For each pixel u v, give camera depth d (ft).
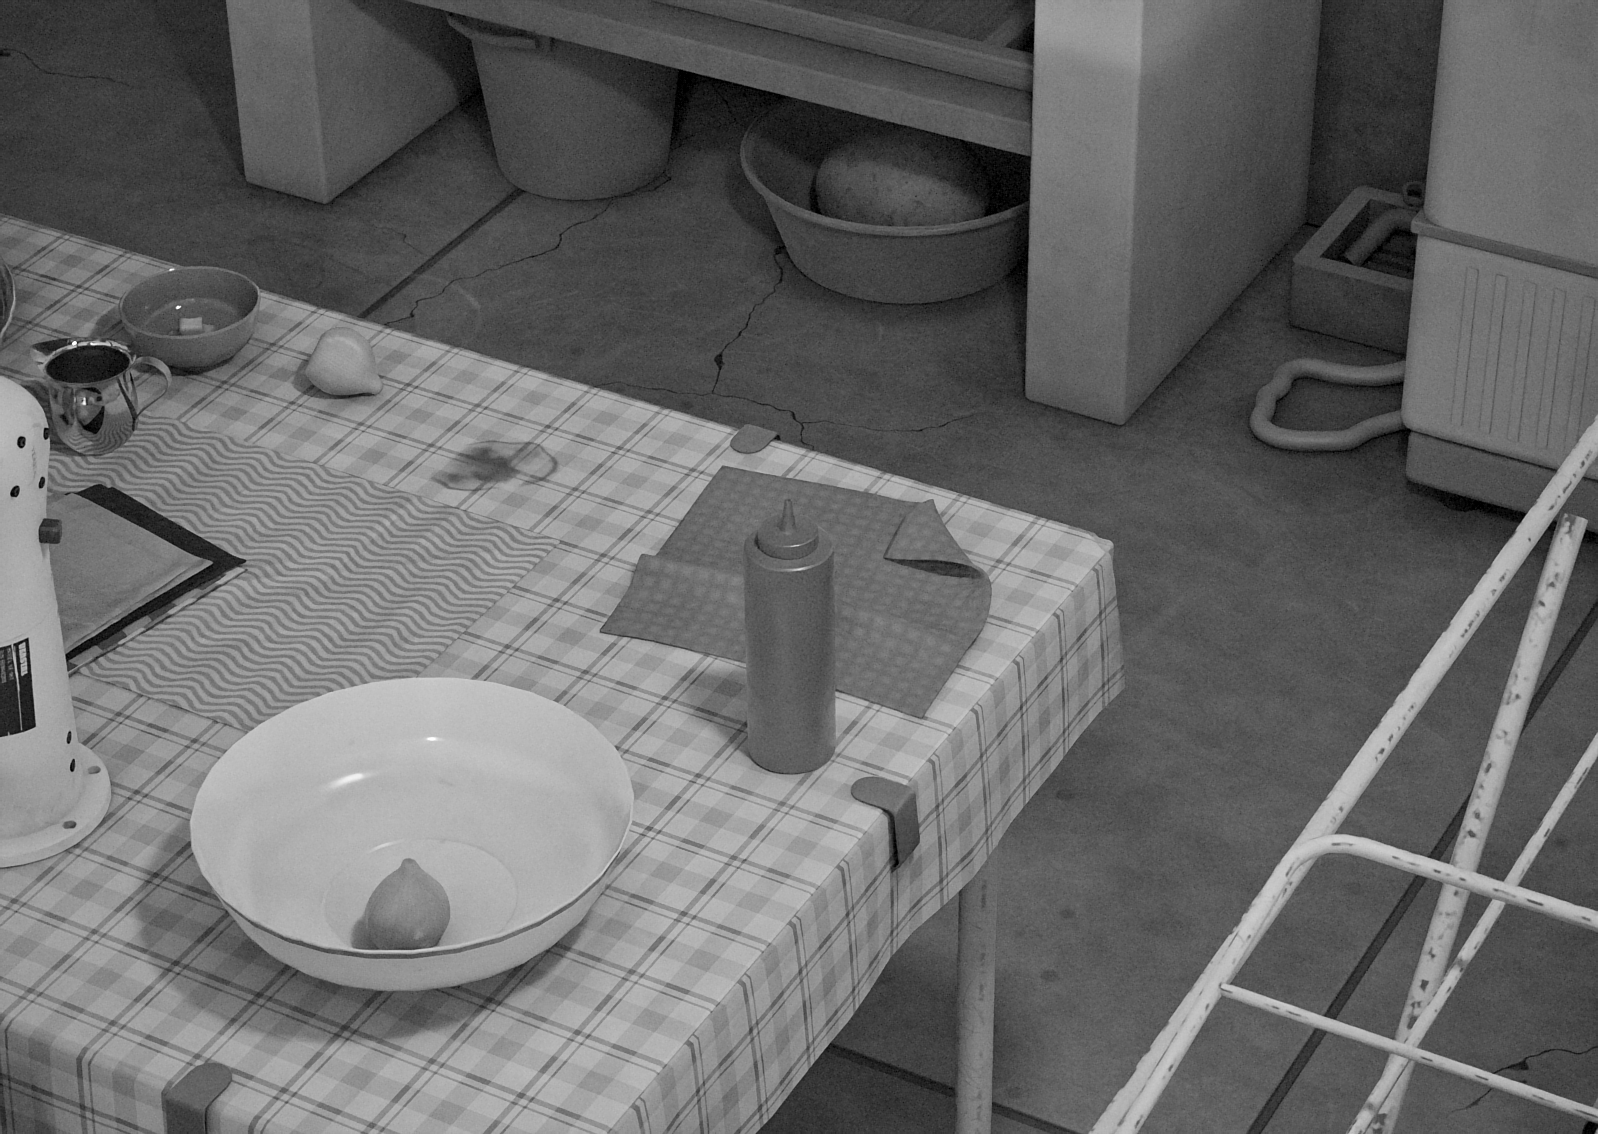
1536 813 11.505
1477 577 12.540
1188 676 12.097
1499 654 12.182
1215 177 13.446
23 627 7.285
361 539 8.445
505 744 7.607
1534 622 7.649
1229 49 13.211
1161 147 12.881
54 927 7.354
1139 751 11.775
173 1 16.164
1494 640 12.246
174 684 8.002
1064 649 8.264
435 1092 6.958
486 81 14.539
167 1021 7.125
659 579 8.268
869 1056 10.633
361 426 8.840
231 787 7.409
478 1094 6.953
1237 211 13.756
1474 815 7.636
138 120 15.276
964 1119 9.313
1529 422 12.378
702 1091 7.150
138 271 9.442
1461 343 12.343
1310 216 14.487
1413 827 11.453
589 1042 7.067
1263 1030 10.703
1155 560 12.637
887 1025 10.734
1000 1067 10.585
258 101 14.556
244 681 8.009
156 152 15.051
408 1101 6.939
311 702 7.546
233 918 7.158
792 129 14.479
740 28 13.522
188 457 8.730
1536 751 11.760
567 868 7.398
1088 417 13.374
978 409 13.423
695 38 13.460
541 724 7.558
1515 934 11.040
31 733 7.418
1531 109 11.774
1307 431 13.154
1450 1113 10.418
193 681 8.010
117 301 9.322
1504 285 12.148
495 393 8.955
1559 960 10.943
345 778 7.594
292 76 14.399
